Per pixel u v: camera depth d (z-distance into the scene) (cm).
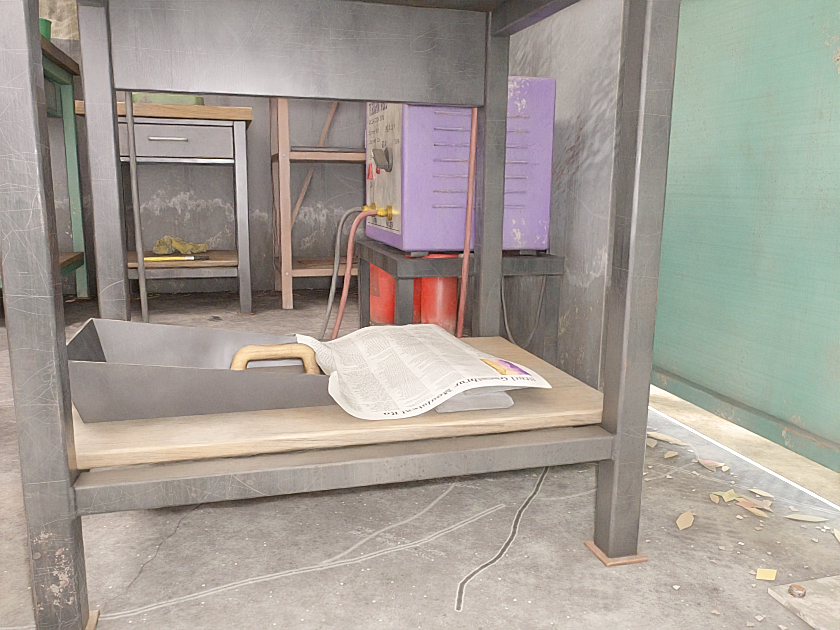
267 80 106.6
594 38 138.5
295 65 107.4
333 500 98.6
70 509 65.0
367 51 109.9
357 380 94.5
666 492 102.6
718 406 112.2
